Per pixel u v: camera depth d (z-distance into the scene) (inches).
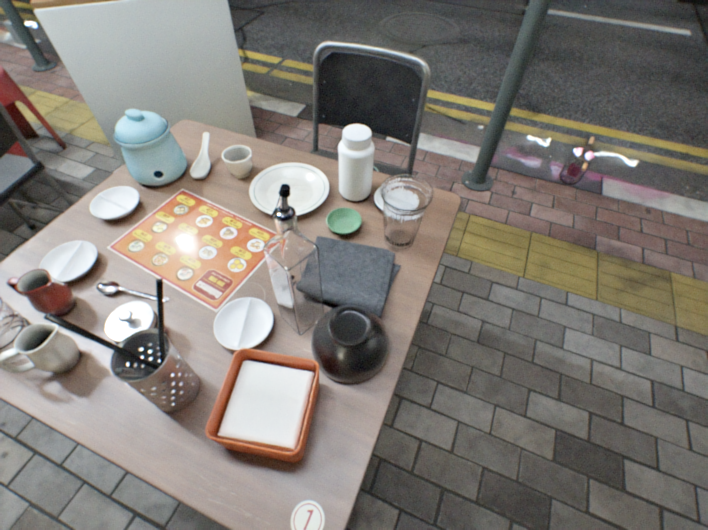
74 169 82.01
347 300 26.14
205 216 32.42
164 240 30.71
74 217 32.28
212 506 19.59
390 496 45.19
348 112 51.59
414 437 49.32
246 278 28.45
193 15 66.96
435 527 43.40
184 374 21.08
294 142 88.81
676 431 49.96
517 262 67.35
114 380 23.62
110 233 31.19
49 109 96.80
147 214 32.58
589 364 55.57
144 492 45.22
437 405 51.79
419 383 53.64
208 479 20.34
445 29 128.60
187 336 25.52
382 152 86.74
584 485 46.02
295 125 93.15
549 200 77.30
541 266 66.84
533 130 92.50
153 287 27.94
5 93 72.45
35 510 44.05
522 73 61.27
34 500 44.63
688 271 66.37
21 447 48.13
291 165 35.72
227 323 25.81
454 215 32.82
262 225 31.89
